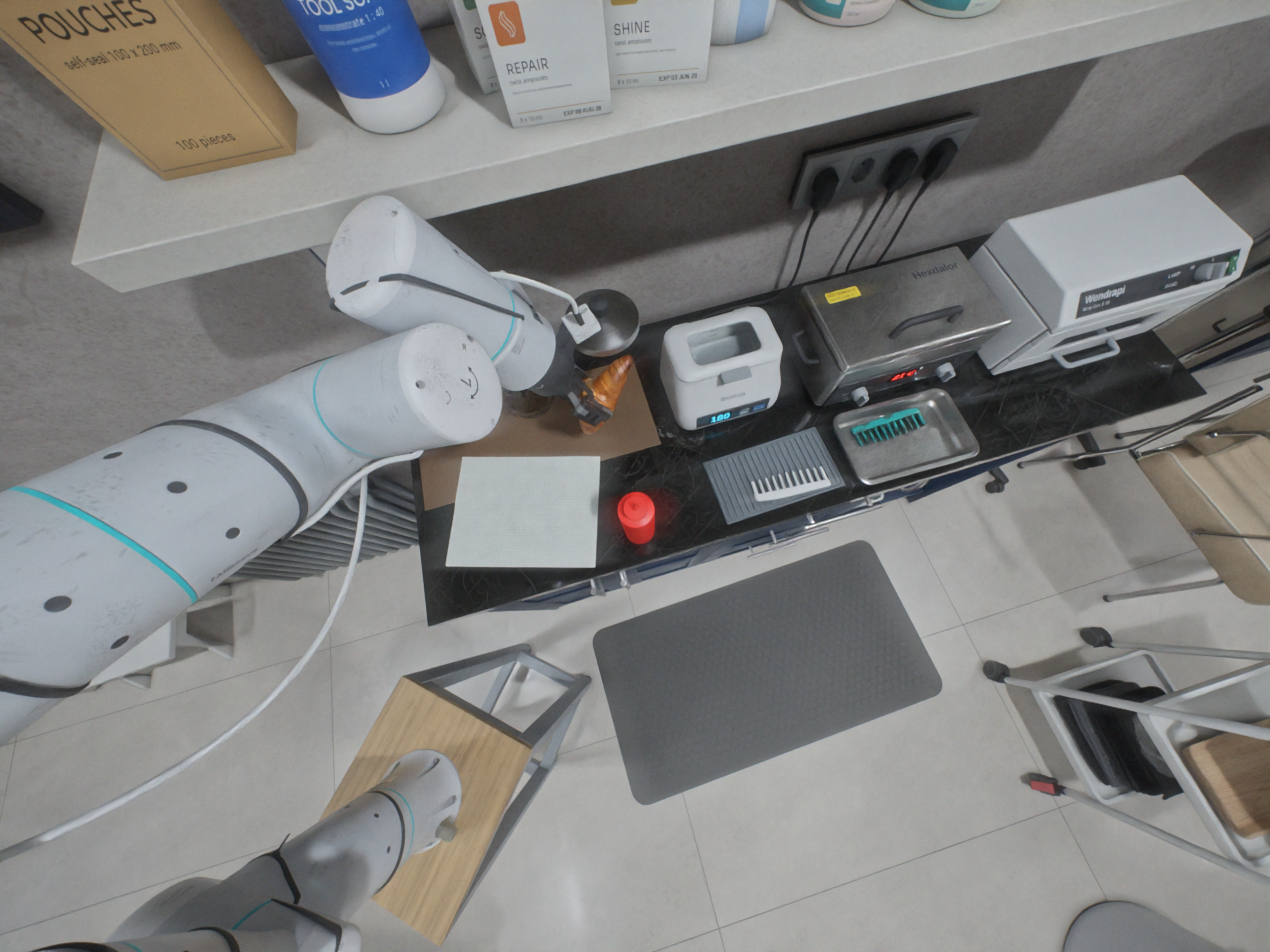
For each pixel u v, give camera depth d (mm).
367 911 1269
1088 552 1535
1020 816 1283
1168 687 1231
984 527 1580
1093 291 632
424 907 663
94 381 637
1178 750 946
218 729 1453
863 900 1232
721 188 635
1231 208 1138
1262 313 1097
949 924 1206
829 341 666
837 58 350
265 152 330
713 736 1381
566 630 1517
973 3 349
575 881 1273
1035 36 352
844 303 683
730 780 1344
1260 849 881
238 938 316
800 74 345
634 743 1383
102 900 1305
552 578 698
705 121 340
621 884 1267
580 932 1233
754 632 1481
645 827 1312
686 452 765
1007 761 1331
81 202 436
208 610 1592
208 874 1316
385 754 736
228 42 290
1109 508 1585
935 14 363
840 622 1482
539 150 327
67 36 254
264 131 318
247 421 279
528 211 582
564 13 278
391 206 288
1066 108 678
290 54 381
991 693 1396
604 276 731
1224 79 715
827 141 613
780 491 717
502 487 752
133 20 254
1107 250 648
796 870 1261
